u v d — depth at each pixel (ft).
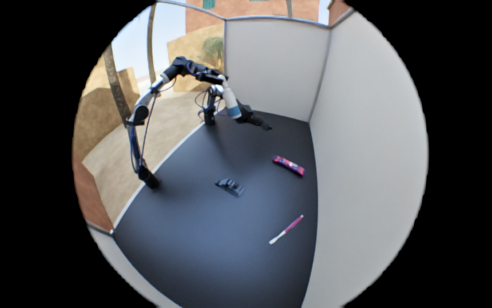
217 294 0.671
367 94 0.774
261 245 1.172
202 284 0.739
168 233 1.132
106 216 2.516
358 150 0.927
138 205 1.301
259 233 1.286
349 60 1.040
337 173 1.283
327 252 0.827
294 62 2.456
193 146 2.409
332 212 1.107
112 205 3.184
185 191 1.642
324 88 2.281
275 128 3.058
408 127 0.298
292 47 2.181
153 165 5.546
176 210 1.397
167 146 6.787
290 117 3.629
